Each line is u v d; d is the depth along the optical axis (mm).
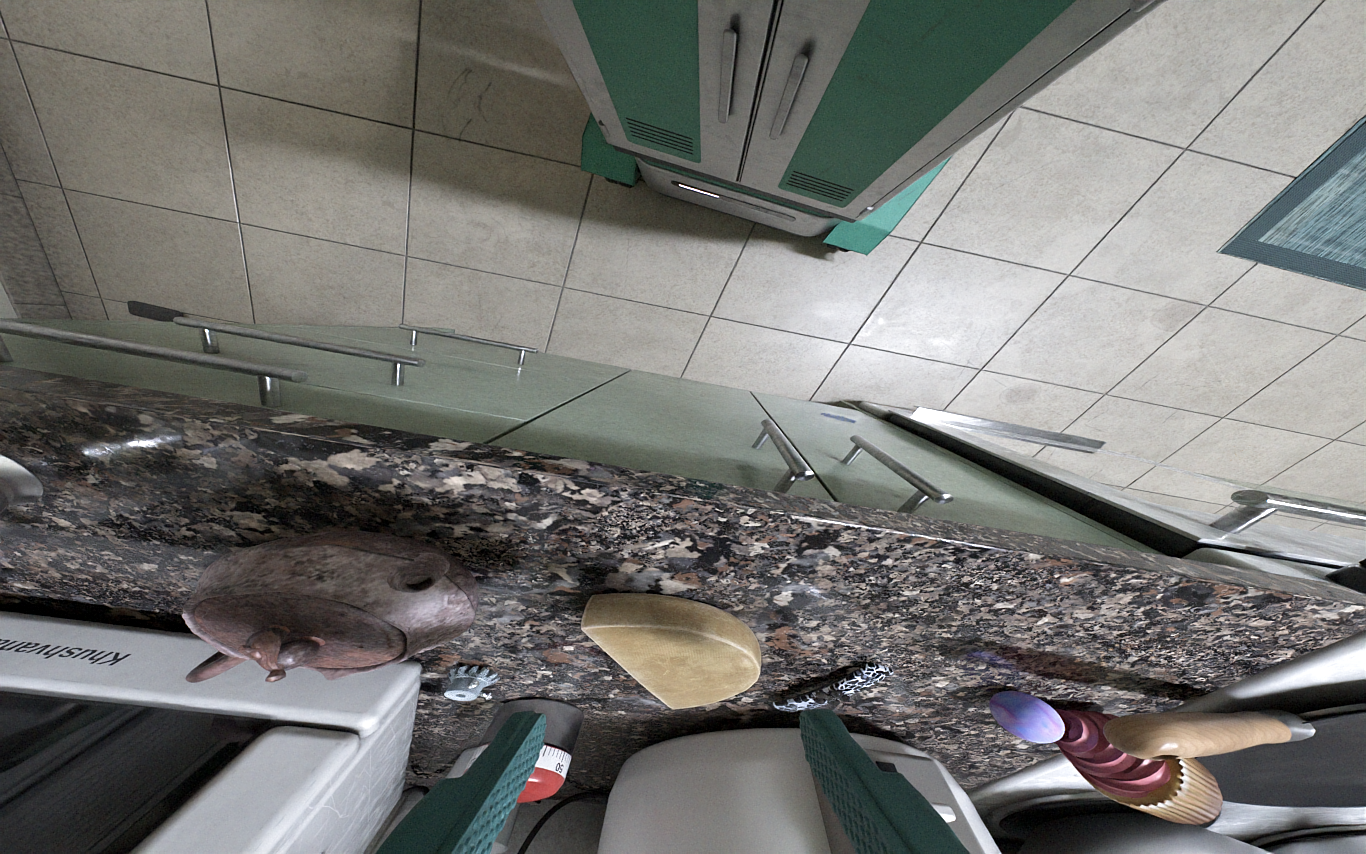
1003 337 944
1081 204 795
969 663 257
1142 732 179
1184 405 1027
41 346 301
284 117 752
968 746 324
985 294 892
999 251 844
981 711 292
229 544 213
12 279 870
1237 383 991
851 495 319
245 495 193
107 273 917
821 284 890
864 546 201
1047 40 245
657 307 927
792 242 845
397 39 689
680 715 307
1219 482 693
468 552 211
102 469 186
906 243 841
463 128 754
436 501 192
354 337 593
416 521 200
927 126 352
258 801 168
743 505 190
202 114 753
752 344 969
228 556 170
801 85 343
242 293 934
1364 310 890
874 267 868
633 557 210
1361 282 855
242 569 162
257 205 833
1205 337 932
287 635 166
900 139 381
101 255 896
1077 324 923
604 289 908
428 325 964
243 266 901
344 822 236
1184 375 983
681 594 226
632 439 355
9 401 167
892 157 415
